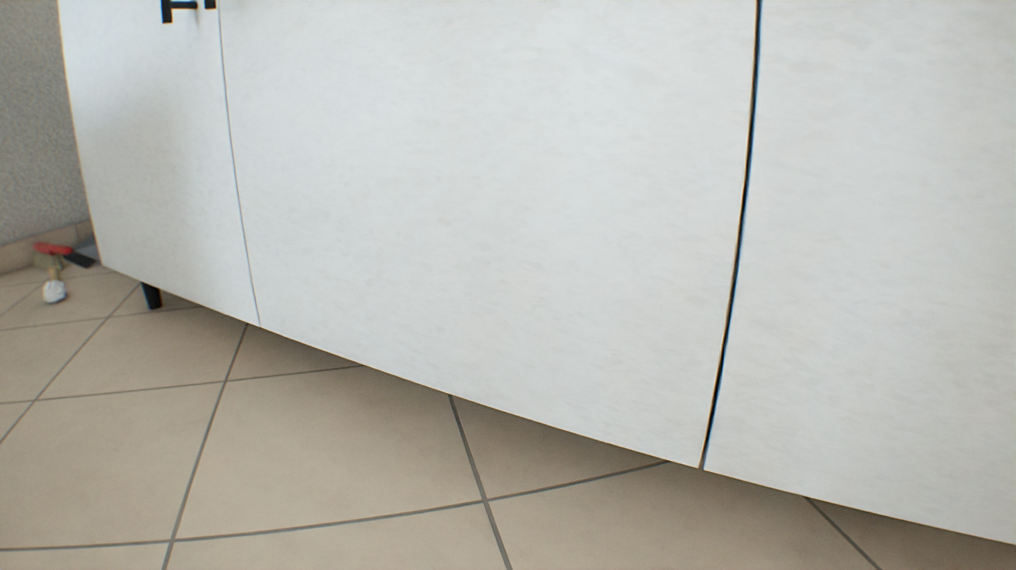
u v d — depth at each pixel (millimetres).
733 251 341
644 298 383
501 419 650
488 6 365
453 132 416
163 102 613
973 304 271
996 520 295
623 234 375
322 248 537
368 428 630
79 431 590
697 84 316
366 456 582
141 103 644
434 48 398
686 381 388
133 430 602
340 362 778
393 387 716
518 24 359
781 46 284
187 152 615
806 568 418
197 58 550
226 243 629
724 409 379
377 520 492
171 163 644
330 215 515
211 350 806
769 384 356
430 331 498
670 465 563
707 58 308
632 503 512
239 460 564
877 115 269
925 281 283
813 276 319
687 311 370
